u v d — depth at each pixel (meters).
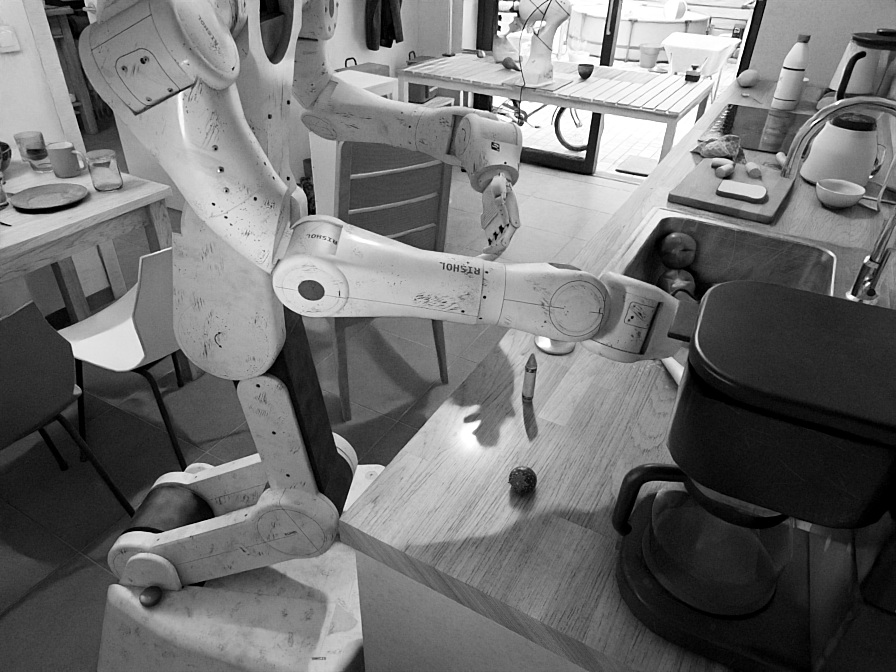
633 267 1.335
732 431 0.463
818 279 1.401
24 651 1.508
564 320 0.719
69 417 2.200
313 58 1.028
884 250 1.129
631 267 1.317
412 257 0.716
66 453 2.055
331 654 1.138
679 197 1.578
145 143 0.590
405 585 0.727
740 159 1.880
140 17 0.522
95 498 1.903
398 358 2.549
